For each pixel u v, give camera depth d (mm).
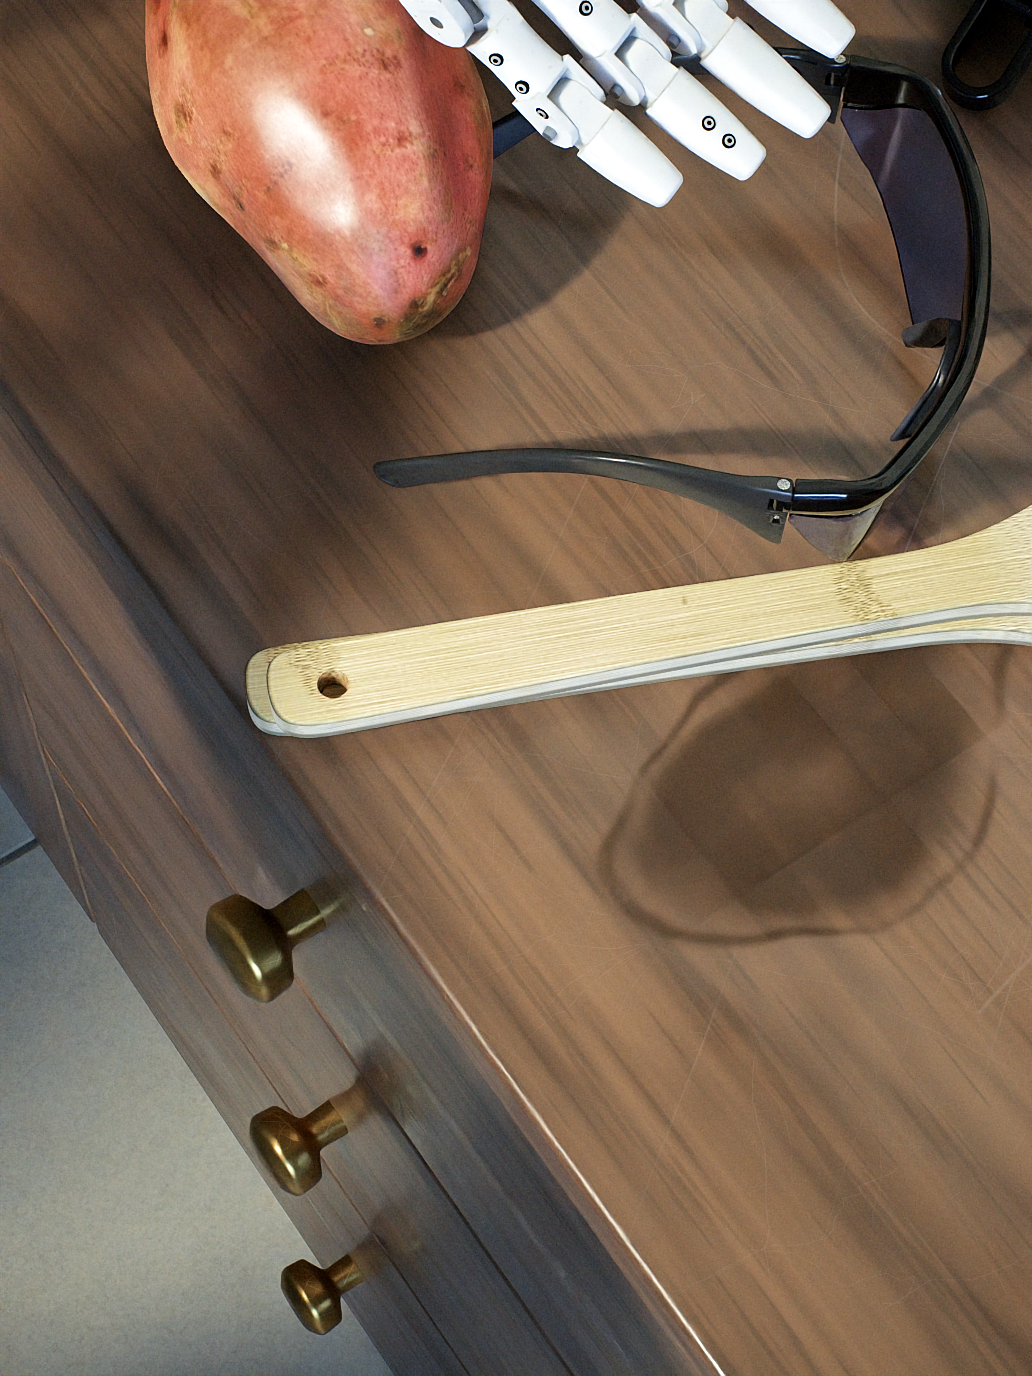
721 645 716
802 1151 674
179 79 736
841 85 769
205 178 744
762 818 713
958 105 817
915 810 715
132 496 752
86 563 856
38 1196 1482
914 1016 690
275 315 779
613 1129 676
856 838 711
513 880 704
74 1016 1527
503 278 786
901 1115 679
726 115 667
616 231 794
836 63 763
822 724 725
